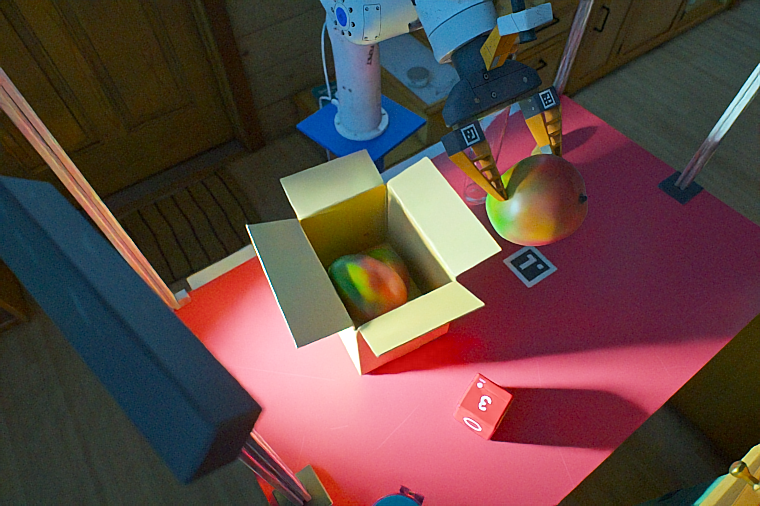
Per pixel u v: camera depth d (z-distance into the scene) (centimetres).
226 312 82.1
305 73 209.8
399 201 74.2
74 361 164.5
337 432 70.6
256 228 68.5
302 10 188.8
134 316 18.6
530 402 72.6
